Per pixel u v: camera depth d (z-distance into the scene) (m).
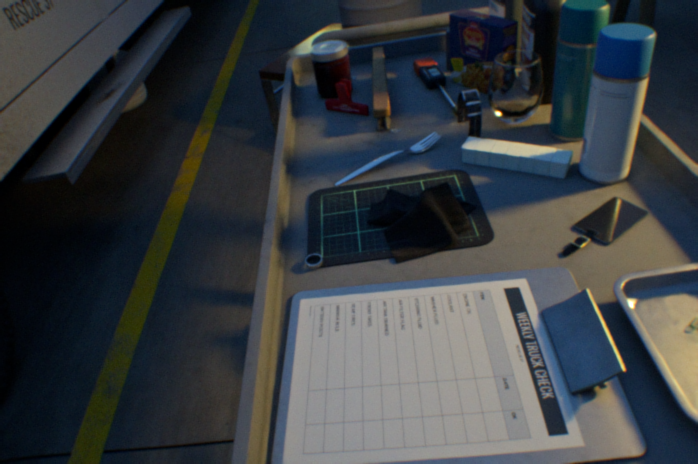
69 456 1.369
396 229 0.650
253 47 3.867
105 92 2.374
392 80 1.039
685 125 2.191
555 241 0.605
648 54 0.562
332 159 0.831
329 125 0.927
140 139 2.893
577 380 0.448
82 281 1.966
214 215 2.184
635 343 0.479
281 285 0.616
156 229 2.165
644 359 0.464
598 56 0.591
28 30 1.907
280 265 0.642
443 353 0.501
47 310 1.863
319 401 0.480
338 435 0.450
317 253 0.649
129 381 1.550
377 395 0.476
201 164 2.554
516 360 0.483
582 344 0.468
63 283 1.974
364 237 0.660
